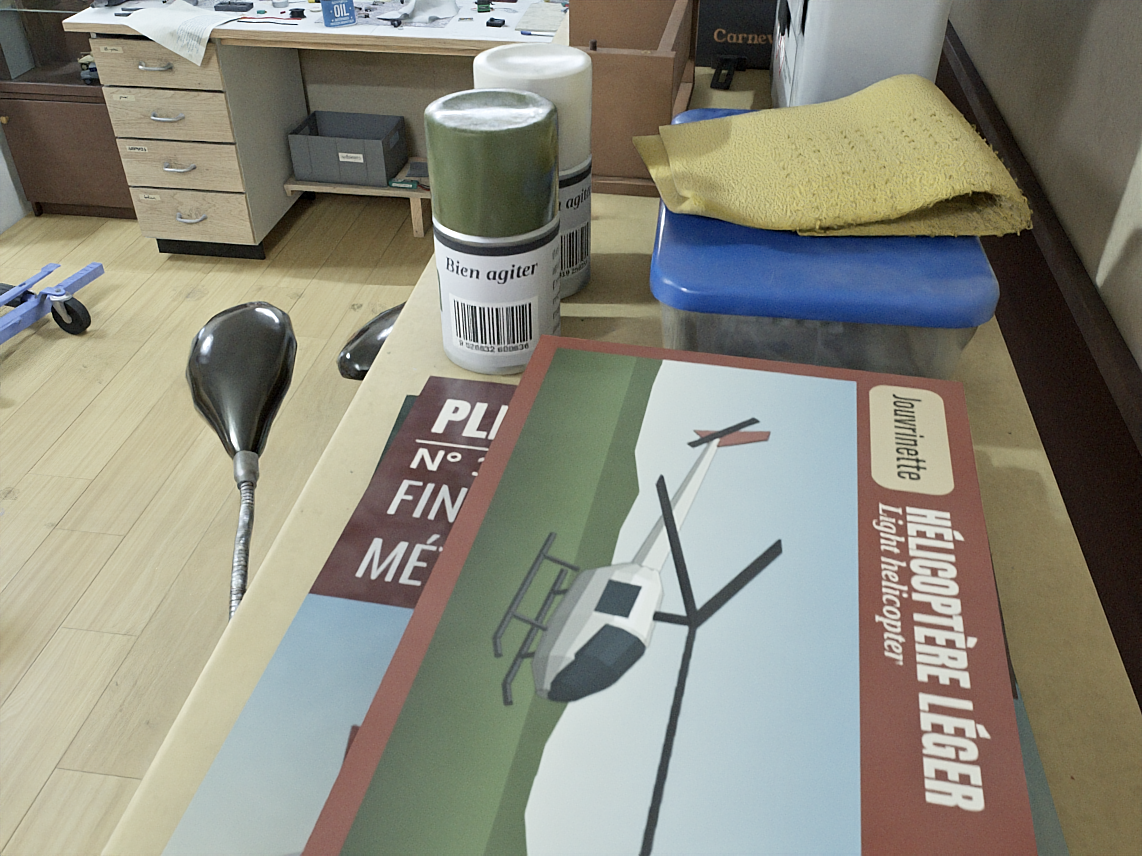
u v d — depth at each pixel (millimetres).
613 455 301
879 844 202
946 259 391
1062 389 617
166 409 3009
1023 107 776
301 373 3163
